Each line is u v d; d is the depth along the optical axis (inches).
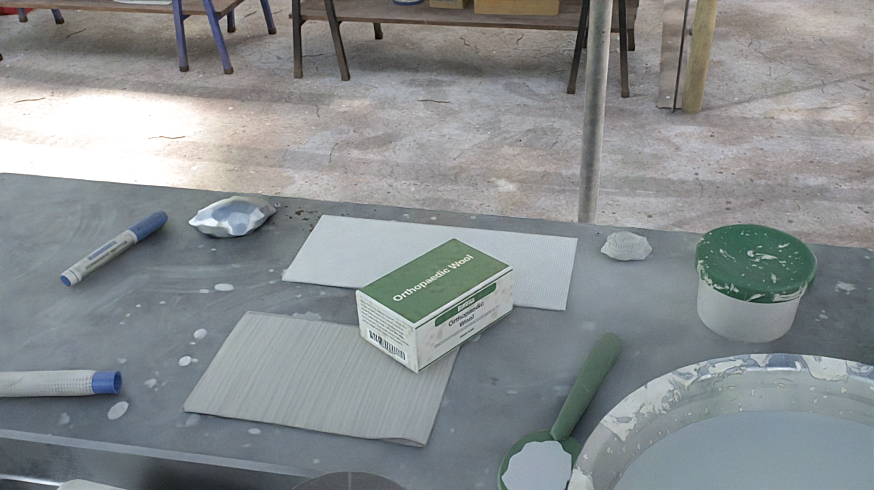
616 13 118.51
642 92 119.39
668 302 31.16
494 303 29.77
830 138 106.06
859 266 32.60
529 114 115.00
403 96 121.37
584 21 113.32
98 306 32.38
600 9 62.54
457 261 30.10
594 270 33.05
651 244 34.36
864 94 116.07
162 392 28.34
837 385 21.99
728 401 22.33
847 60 125.80
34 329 31.38
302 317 31.27
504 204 96.13
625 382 27.89
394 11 122.79
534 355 29.14
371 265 33.69
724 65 126.05
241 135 113.14
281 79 128.16
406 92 122.47
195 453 26.06
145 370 29.28
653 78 123.18
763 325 28.65
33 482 25.14
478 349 29.51
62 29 150.35
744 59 127.62
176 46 141.29
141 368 29.37
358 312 29.28
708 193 96.38
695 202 94.91
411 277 29.36
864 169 99.44
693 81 110.84
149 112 120.26
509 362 28.90
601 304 31.30
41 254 35.48
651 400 21.41
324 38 141.69
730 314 28.79
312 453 25.88
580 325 30.36
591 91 66.32
